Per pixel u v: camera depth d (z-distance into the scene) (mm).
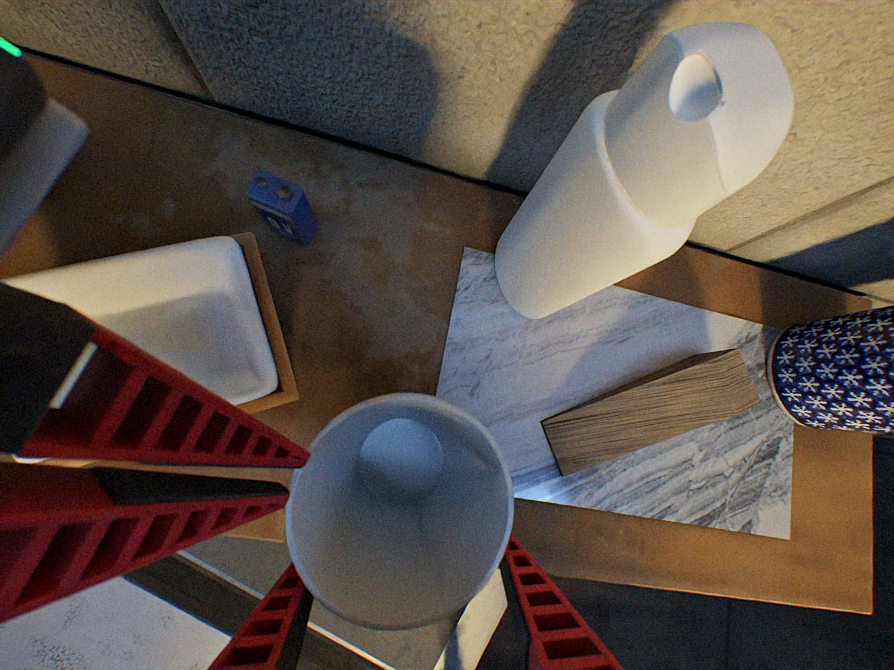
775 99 99
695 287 292
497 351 254
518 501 244
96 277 175
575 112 196
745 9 138
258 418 222
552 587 120
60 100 224
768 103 98
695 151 104
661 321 281
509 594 125
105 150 225
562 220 165
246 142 242
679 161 109
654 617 1308
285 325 232
